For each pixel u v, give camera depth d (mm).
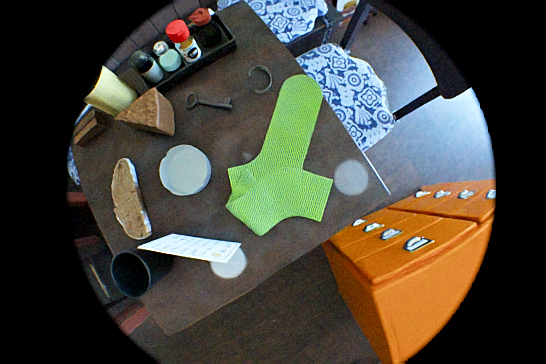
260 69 393
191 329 1052
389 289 395
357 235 740
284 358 1047
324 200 381
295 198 380
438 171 1092
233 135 388
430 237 482
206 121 389
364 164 387
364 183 385
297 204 380
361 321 657
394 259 464
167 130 359
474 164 1095
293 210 380
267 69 381
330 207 383
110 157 386
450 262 397
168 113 363
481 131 1104
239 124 389
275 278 1066
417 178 1089
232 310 1058
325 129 389
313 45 801
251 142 388
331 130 389
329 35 789
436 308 393
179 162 381
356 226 852
